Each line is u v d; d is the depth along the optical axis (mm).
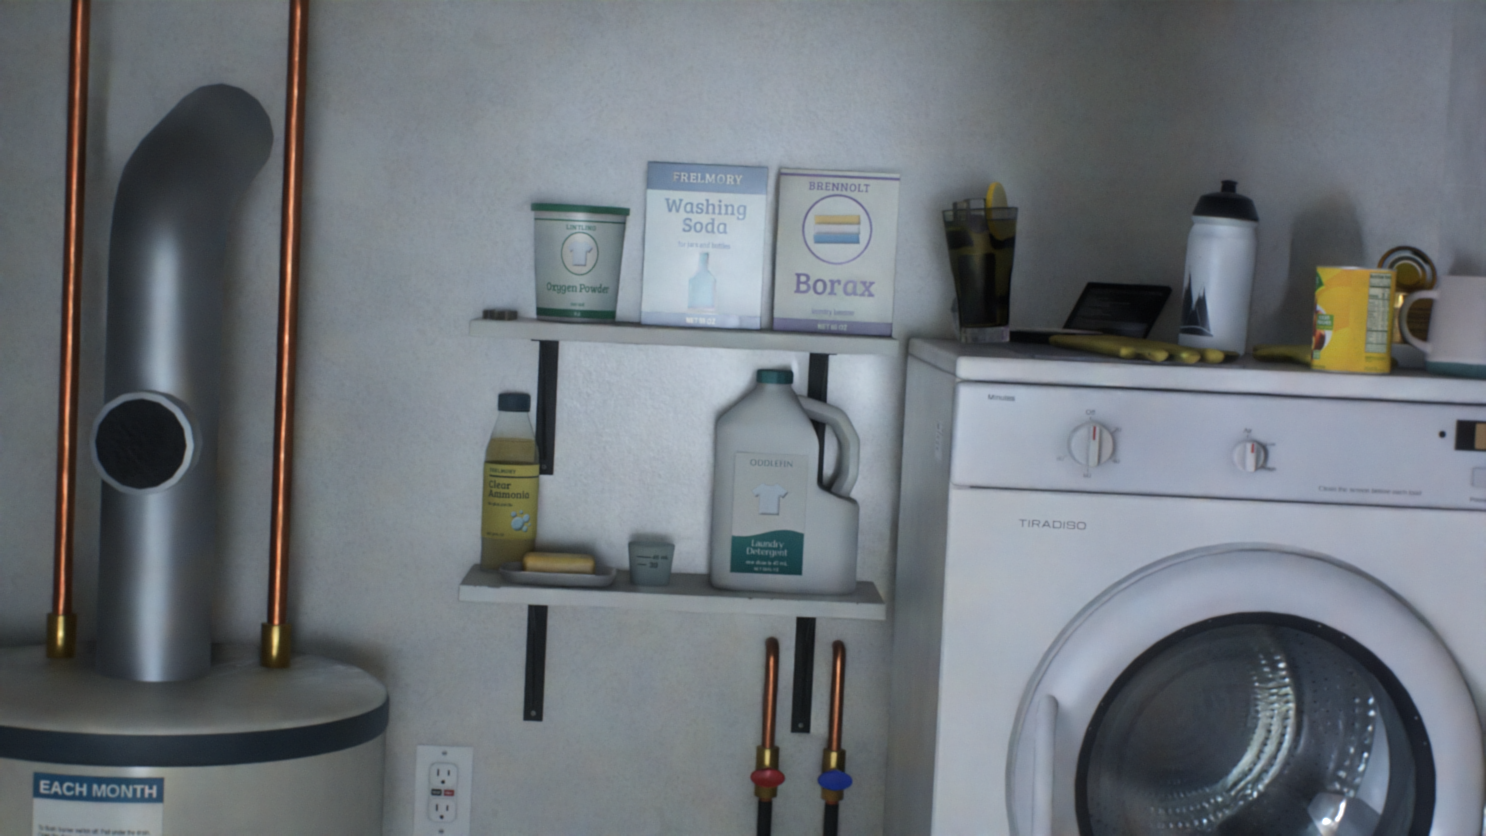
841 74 3080
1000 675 2454
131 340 2730
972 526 2444
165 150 2776
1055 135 3089
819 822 3139
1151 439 2438
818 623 3123
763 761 3080
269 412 3094
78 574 3103
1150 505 2446
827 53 3078
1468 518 2452
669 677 3124
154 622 2748
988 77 3083
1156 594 2408
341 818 2707
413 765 3126
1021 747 2432
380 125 3074
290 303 2858
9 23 3058
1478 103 2973
